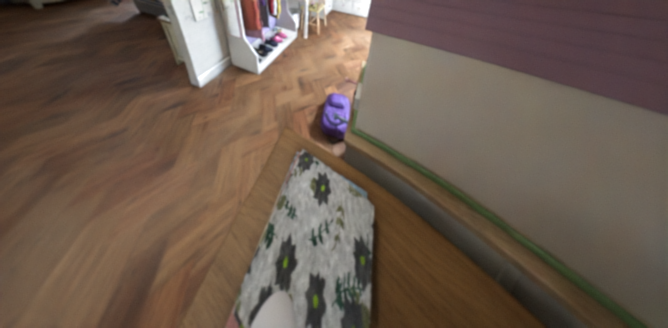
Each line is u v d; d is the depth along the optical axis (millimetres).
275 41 2035
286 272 388
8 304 887
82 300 857
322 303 371
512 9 334
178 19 1280
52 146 1269
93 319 828
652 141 311
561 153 357
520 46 320
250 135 1219
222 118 1317
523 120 358
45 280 906
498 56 323
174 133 1250
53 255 945
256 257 399
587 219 384
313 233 418
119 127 1314
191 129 1263
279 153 546
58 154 1230
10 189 1137
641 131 311
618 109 308
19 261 953
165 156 1151
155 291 840
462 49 338
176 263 874
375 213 466
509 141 383
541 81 324
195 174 1072
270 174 508
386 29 384
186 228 934
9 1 2931
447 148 447
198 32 1426
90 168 1152
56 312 853
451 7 359
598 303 428
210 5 1454
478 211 469
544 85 325
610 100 307
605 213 370
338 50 2108
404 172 502
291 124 1283
